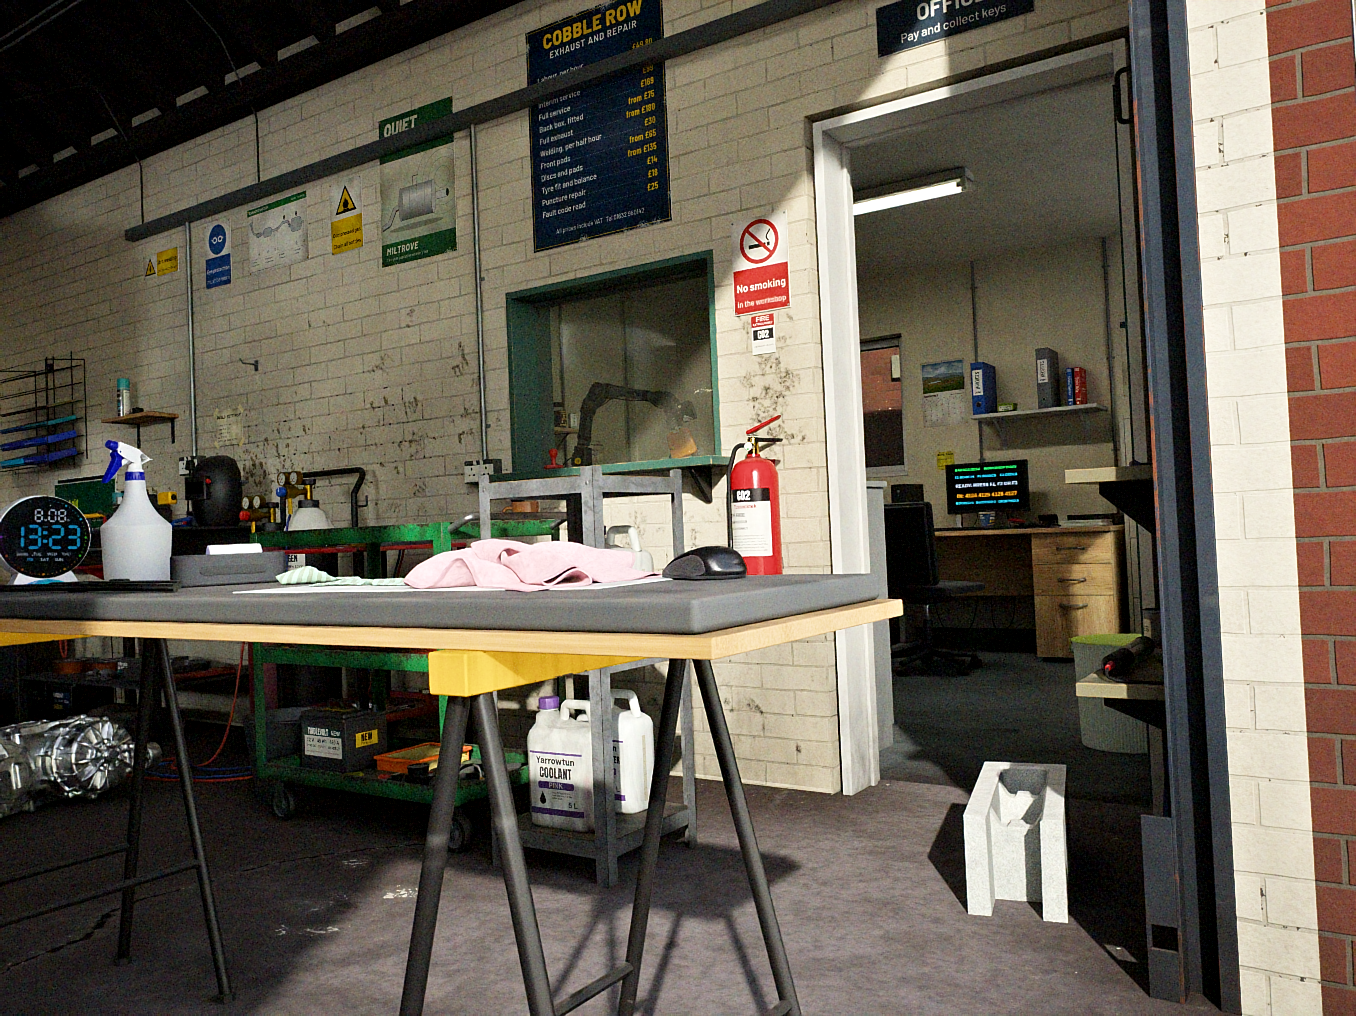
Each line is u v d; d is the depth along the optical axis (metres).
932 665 5.852
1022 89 2.941
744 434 3.338
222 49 4.740
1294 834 1.640
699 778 3.432
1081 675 3.654
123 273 5.352
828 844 2.669
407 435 4.196
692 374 7.994
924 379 6.978
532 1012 0.946
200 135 4.967
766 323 3.290
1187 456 1.770
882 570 3.826
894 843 2.654
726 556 1.179
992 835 2.247
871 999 1.793
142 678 2.005
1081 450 6.430
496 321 3.928
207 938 2.203
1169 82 1.784
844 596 1.102
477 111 3.910
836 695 3.213
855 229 5.977
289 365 4.609
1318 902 1.623
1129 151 2.705
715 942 2.068
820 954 1.989
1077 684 1.944
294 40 4.572
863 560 3.259
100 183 5.473
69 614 1.427
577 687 2.910
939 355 6.923
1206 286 1.707
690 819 2.696
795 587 1.018
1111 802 2.945
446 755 1.014
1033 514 6.590
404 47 4.167
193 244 5.010
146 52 4.897
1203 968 1.758
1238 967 1.684
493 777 0.980
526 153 3.844
